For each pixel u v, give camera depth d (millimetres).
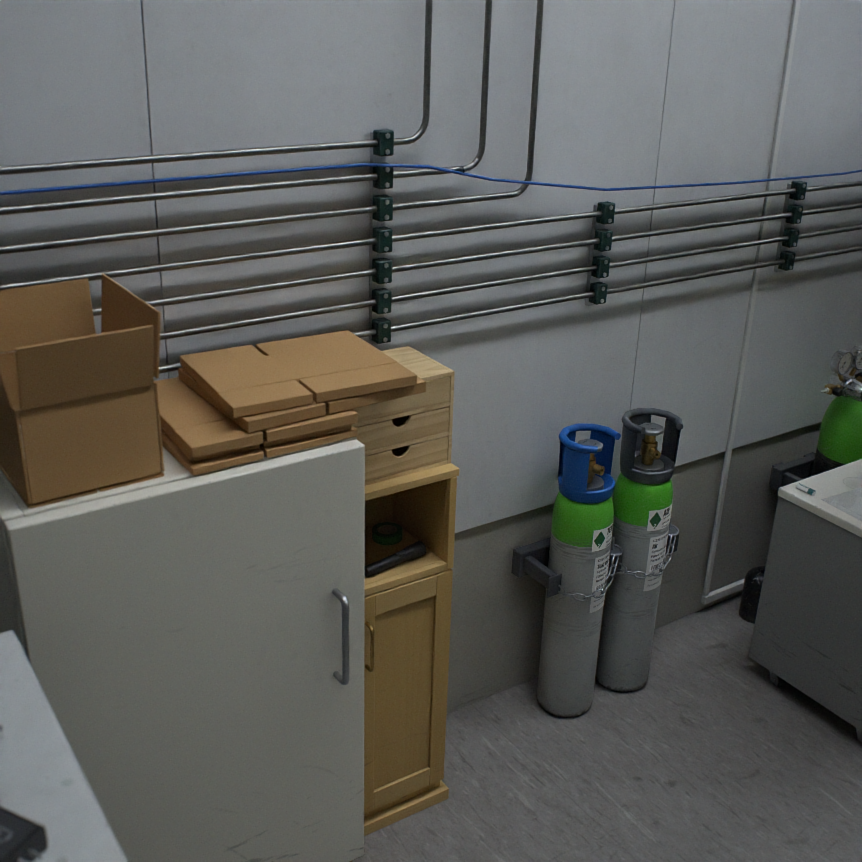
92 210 1652
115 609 1531
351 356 1792
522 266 2182
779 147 2491
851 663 2440
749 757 2454
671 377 2570
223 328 1819
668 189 2336
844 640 2445
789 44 2374
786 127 2480
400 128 1906
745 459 2886
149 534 1518
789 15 2353
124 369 1439
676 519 2808
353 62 1808
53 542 1438
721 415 2735
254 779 1804
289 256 1875
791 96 2451
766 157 2478
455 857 2152
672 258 2381
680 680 2722
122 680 1581
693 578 2951
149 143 1664
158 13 1599
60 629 1492
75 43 1549
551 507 2515
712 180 2404
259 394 1624
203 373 1698
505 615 2563
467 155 2008
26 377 1359
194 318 1816
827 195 2657
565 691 2528
